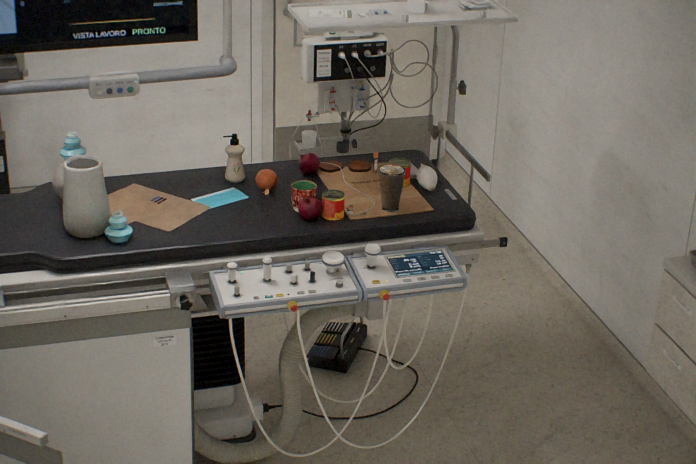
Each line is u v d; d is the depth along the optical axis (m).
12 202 4.003
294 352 4.110
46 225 3.858
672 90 4.316
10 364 3.599
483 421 4.463
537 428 4.432
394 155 4.477
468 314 5.170
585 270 5.152
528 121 5.568
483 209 6.124
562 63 5.162
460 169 6.477
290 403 4.145
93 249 3.723
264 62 6.132
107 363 3.696
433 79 6.472
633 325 4.781
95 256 3.691
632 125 4.629
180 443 3.912
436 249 3.948
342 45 4.611
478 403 4.568
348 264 3.832
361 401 4.555
